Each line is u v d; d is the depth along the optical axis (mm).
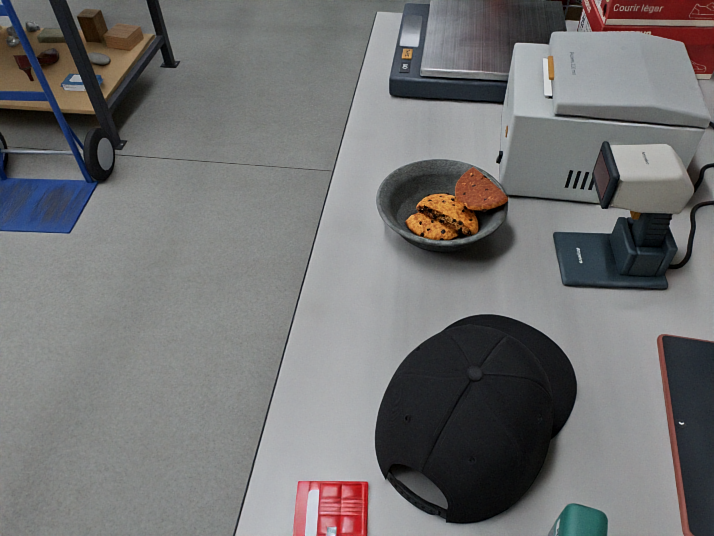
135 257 2081
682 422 644
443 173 874
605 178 689
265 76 2858
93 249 2111
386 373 705
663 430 649
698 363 694
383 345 731
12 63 2639
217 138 2535
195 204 2258
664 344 712
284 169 2386
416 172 870
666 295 773
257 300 1941
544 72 863
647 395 678
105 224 2196
